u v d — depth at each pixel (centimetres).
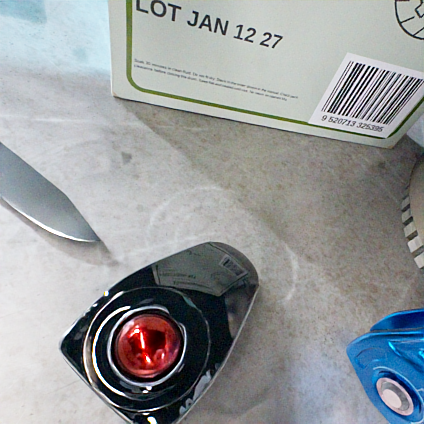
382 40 24.9
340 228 28.0
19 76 25.0
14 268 19.3
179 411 16.2
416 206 27.9
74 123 24.7
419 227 27.3
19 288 19.0
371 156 33.3
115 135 25.3
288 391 20.9
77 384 17.8
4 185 20.2
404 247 29.3
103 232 21.8
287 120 30.2
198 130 28.0
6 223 20.3
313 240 26.6
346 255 27.0
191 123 28.1
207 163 26.8
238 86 26.9
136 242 22.1
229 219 25.1
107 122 25.6
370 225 29.2
